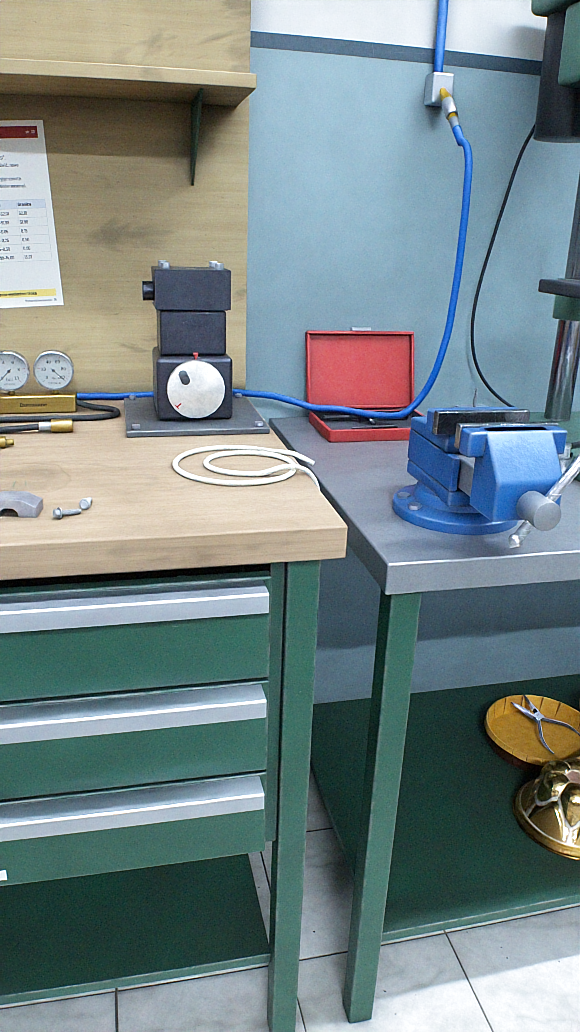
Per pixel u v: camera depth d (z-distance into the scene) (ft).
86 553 2.492
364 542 3.030
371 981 3.797
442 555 2.859
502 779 4.903
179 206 4.207
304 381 4.871
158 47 3.889
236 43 3.963
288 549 2.654
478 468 2.781
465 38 4.310
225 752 2.993
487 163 4.611
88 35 3.797
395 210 4.596
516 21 4.335
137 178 4.105
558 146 4.667
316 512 2.785
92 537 2.495
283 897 3.424
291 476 3.179
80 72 3.353
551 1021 3.926
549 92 4.180
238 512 2.758
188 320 3.758
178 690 2.838
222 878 4.075
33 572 2.475
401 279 4.764
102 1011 3.911
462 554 2.874
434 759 5.078
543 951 4.339
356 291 4.729
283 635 2.928
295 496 2.943
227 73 3.489
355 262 4.660
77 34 3.784
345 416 4.715
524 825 4.477
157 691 2.822
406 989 4.096
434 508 3.155
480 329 5.008
